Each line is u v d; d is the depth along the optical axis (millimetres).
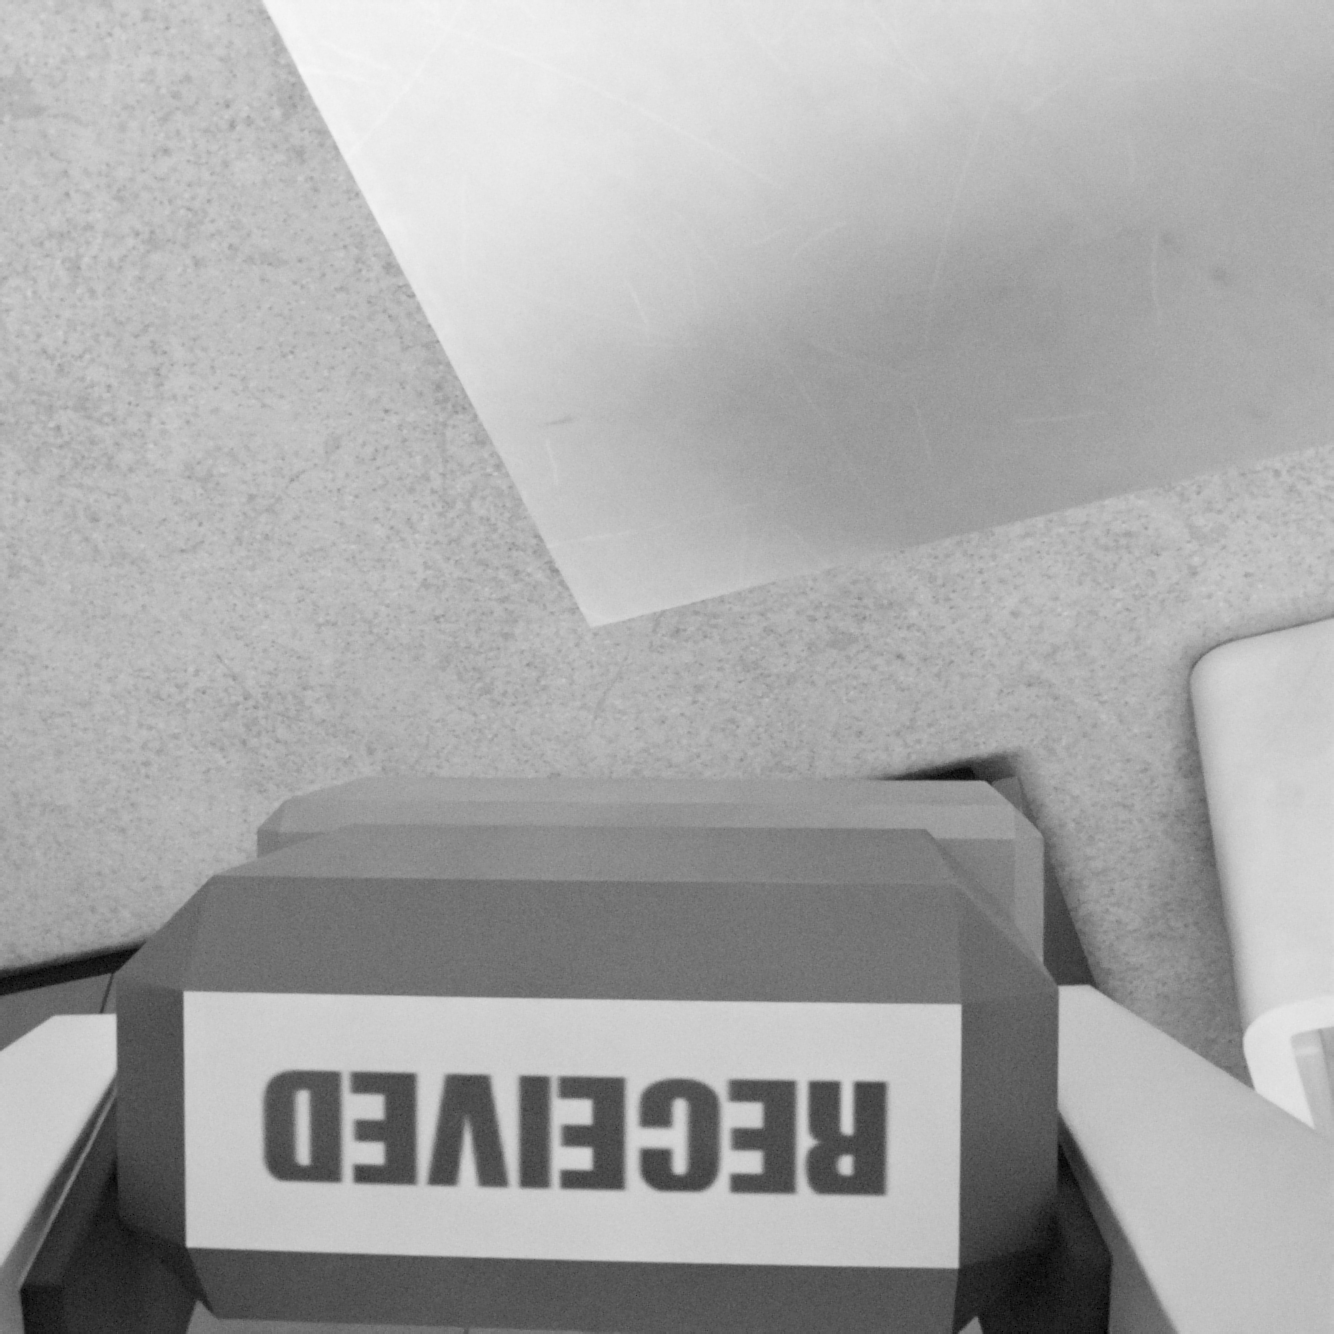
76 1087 119
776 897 105
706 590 319
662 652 1551
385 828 136
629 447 302
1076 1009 127
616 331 289
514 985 103
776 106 266
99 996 1654
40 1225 104
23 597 1550
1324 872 1337
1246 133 264
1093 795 1623
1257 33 255
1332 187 268
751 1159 101
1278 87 260
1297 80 259
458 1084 102
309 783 1662
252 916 106
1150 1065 118
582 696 1584
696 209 276
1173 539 1456
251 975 104
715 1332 106
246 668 1584
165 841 1716
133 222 1334
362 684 1588
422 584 1520
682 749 1614
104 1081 120
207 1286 106
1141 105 263
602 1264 102
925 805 144
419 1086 102
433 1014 102
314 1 260
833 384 293
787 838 130
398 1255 103
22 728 1640
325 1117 103
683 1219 101
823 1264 101
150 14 1239
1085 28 256
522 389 297
